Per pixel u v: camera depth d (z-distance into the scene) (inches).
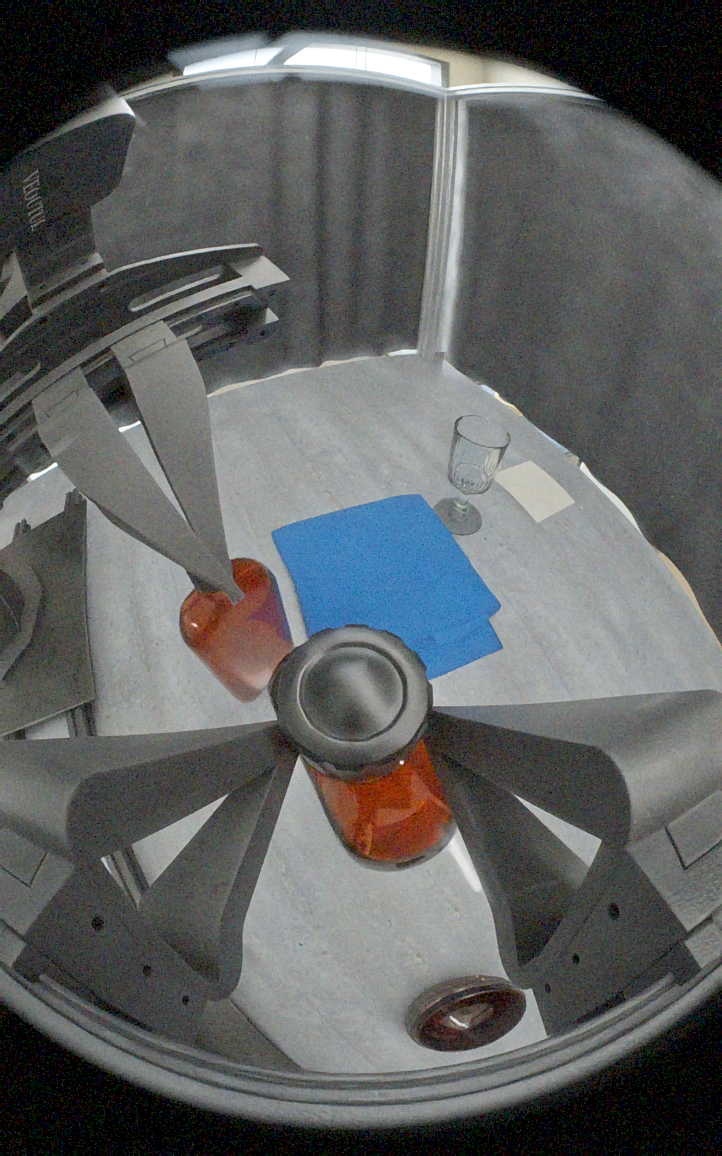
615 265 12.60
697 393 12.91
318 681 2.86
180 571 19.40
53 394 2.87
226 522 21.32
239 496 22.50
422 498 21.74
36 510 22.64
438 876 11.54
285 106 6.94
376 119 9.90
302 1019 6.81
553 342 21.71
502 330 26.20
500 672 16.59
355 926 10.25
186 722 15.00
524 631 17.75
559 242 14.77
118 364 3.32
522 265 19.54
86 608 17.93
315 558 19.46
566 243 14.30
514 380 28.46
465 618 17.68
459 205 19.17
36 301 2.12
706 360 10.89
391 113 9.09
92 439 2.92
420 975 8.56
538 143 7.31
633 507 22.58
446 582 18.79
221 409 28.55
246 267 3.86
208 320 4.85
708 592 17.47
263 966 8.73
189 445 3.47
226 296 3.82
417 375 32.26
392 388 30.41
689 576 19.35
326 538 20.07
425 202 20.18
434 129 11.24
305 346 30.62
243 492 22.69
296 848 12.27
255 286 3.86
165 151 7.85
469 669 16.70
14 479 3.54
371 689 2.76
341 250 23.13
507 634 17.66
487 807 2.33
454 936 9.74
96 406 2.86
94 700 13.92
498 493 23.13
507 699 15.85
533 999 6.51
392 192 18.37
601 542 21.24
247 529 21.02
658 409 16.85
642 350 15.19
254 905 10.61
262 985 8.02
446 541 19.82
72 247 1.97
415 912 10.60
